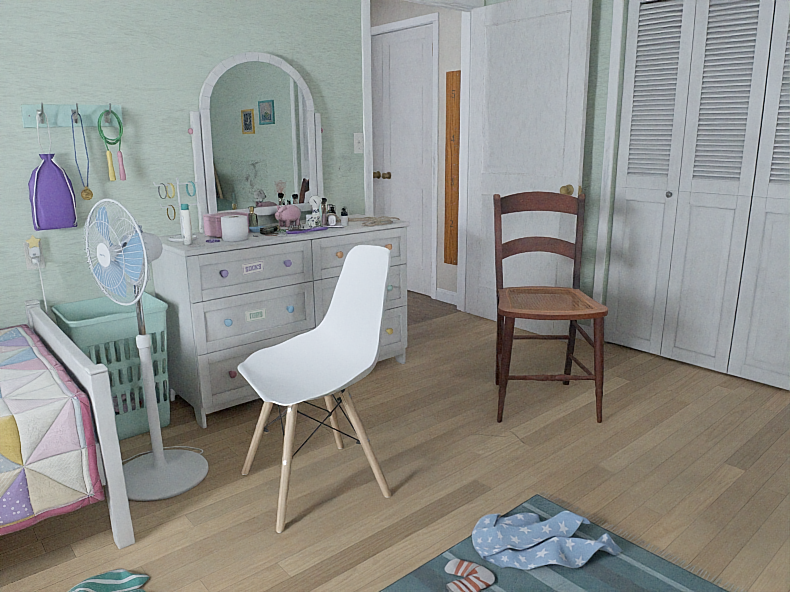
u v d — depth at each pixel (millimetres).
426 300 4659
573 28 3231
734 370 3088
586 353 3490
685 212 3142
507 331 2560
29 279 2447
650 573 1702
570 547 1753
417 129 4521
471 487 2163
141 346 2084
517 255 3831
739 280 2992
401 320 3251
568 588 1654
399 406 2827
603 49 3285
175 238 2646
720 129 2949
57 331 2100
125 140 2589
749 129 2829
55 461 1656
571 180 3417
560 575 1705
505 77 3657
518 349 3569
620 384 3046
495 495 2111
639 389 2982
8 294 2406
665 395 2907
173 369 2778
